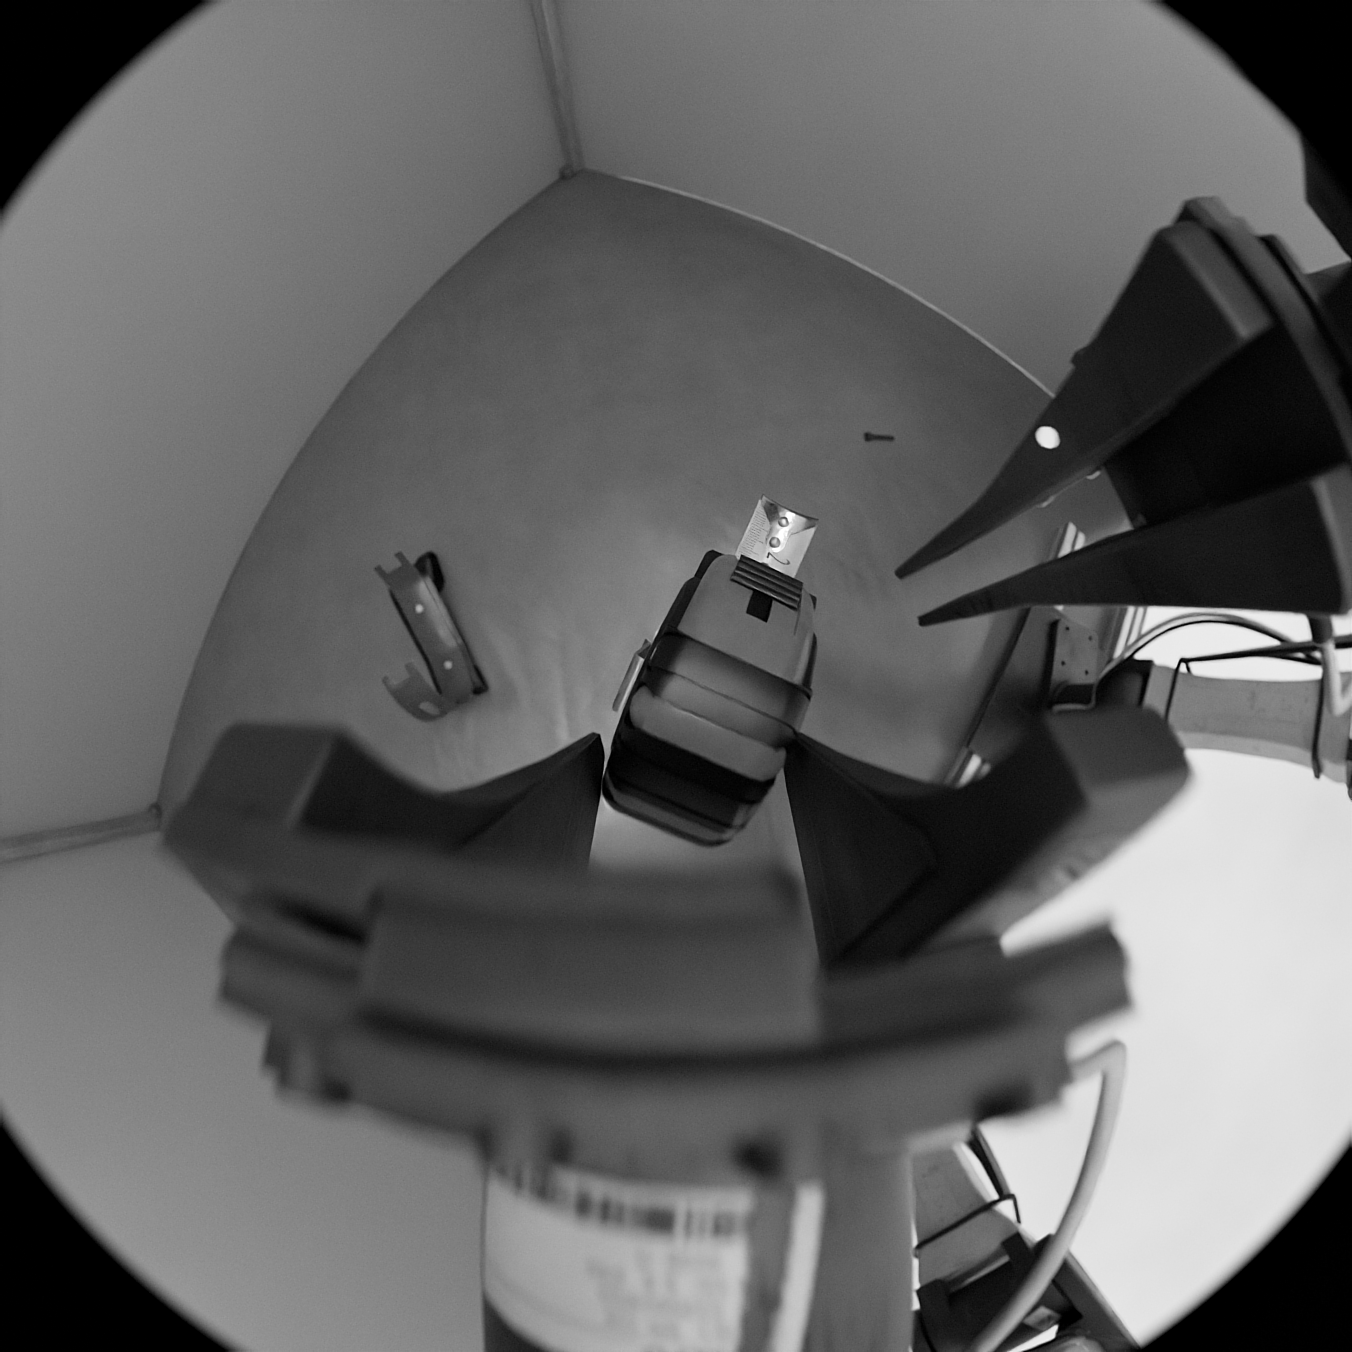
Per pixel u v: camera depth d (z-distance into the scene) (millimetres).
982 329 494
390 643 489
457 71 245
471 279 518
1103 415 63
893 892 69
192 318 244
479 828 68
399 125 265
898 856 68
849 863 90
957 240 390
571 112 409
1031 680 449
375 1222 219
